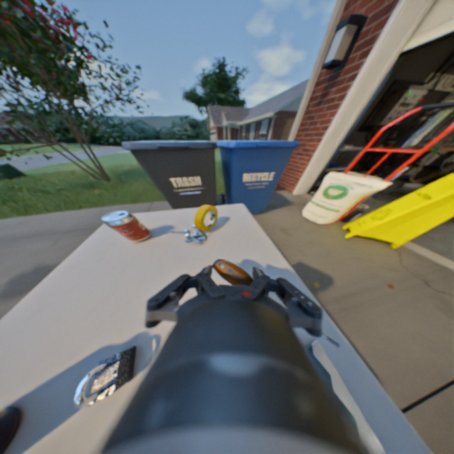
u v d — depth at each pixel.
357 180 1.100
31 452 0.118
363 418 0.129
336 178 1.219
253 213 1.649
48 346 0.179
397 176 2.526
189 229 0.410
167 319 0.084
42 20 1.347
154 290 0.244
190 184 1.045
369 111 1.816
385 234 1.104
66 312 0.214
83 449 0.119
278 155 0.990
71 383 0.151
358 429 0.121
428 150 1.904
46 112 1.998
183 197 1.144
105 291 0.243
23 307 0.220
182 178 0.979
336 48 1.116
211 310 0.055
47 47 1.594
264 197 1.406
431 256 1.082
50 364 0.164
